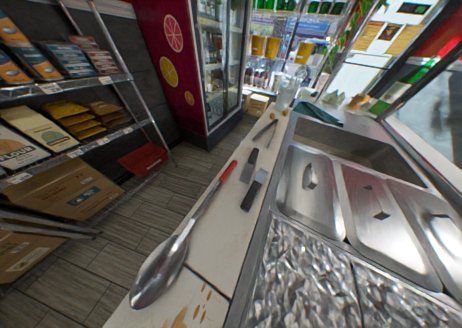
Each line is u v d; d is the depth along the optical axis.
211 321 0.157
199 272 0.187
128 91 0.989
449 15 1.296
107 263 0.817
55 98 0.695
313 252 0.218
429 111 1.261
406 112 1.460
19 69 0.447
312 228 0.248
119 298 0.720
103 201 0.894
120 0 0.771
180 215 1.077
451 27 1.261
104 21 0.746
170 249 0.200
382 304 0.182
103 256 0.838
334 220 0.262
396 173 0.484
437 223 0.285
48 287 0.719
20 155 0.510
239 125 2.305
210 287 0.178
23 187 0.602
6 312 0.646
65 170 0.692
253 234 0.233
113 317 0.151
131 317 0.152
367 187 0.328
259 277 0.187
